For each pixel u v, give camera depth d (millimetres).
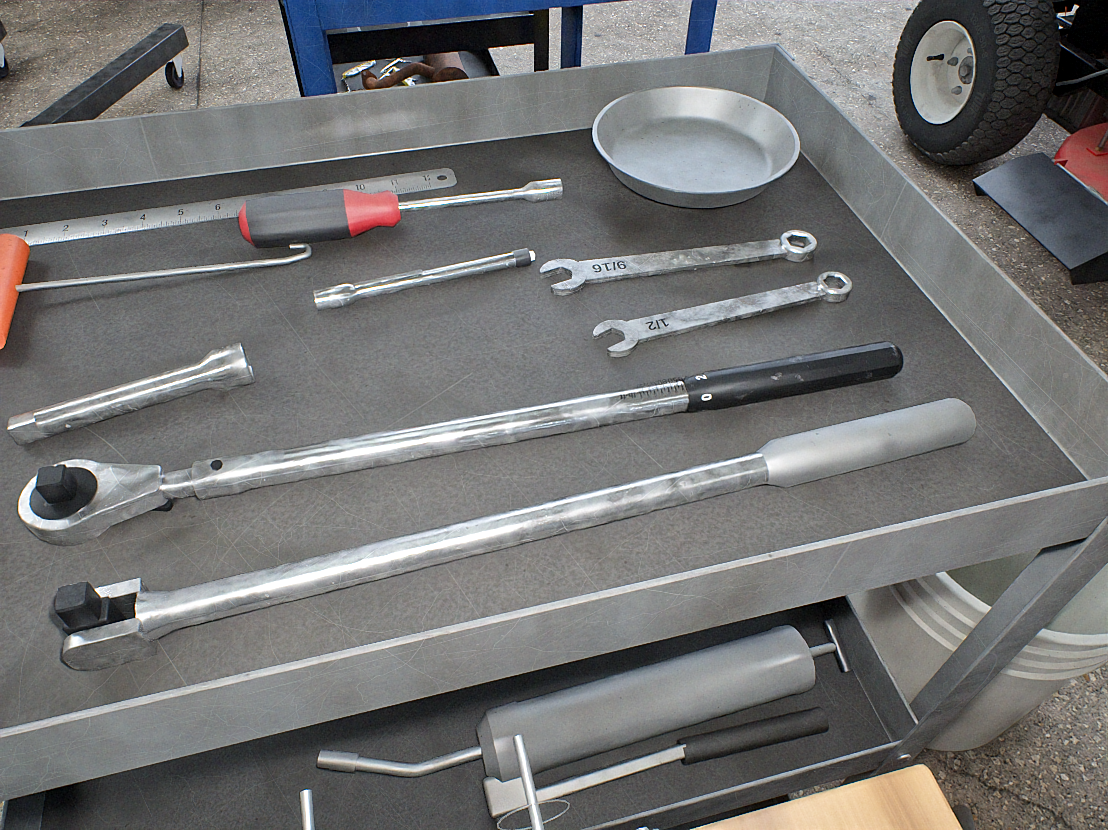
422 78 2169
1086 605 1049
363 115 611
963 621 897
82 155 581
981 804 1085
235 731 328
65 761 311
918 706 634
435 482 424
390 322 506
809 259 551
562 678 709
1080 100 1915
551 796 626
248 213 532
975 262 481
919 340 500
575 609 326
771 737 660
